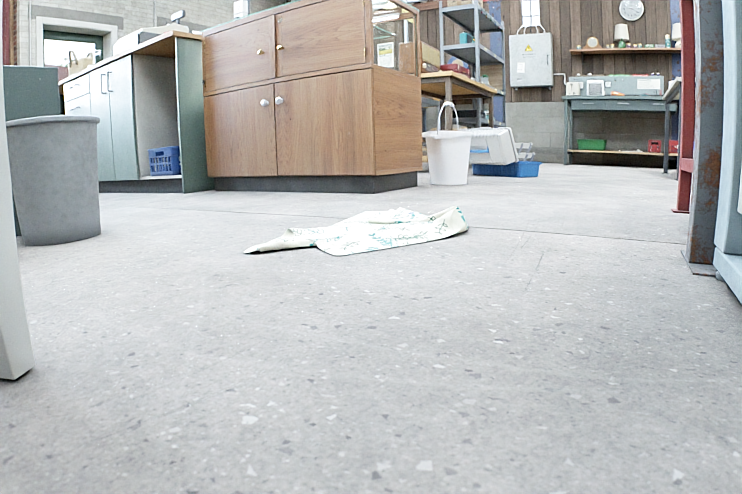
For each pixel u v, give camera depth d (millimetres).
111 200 2246
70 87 2834
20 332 345
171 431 288
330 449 275
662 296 534
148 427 290
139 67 2471
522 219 1176
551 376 357
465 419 305
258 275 692
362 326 483
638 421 282
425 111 6929
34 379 344
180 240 1002
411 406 325
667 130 3831
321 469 255
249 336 458
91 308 539
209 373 376
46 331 456
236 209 1551
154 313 524
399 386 355
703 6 576
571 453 257
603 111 5429
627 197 1722
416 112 2173
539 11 5792
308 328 479
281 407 325
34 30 4208
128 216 1500
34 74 1147
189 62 2293
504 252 806
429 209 1400
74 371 366
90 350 412
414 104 2146
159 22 5703
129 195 2525
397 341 442
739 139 517
